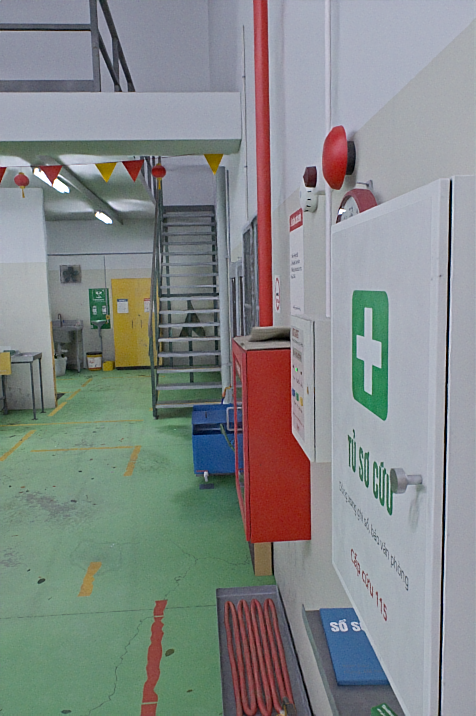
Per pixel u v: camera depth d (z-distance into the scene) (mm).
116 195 8527
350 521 811
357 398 754
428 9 933
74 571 3425
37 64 11125
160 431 6648
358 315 736
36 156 5349
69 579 3332
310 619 1114
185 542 3773
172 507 4371
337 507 888
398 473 534
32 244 7784
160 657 2613
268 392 2046
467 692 542
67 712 2289
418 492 551
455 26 841
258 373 2035
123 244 11661
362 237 707
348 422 804
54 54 11124
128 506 4413
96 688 2423
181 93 4404
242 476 2292
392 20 1099
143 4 11124
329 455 1475
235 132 4468
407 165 1047
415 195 534
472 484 516
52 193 8203
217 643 2706
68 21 11068
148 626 2854
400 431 595
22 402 8040
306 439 1526
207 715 2256
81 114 4372
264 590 3119
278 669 2470
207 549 3666
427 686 545
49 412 7807
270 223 2457
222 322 6799
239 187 4906
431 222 500
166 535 3886
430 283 506
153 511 4303
